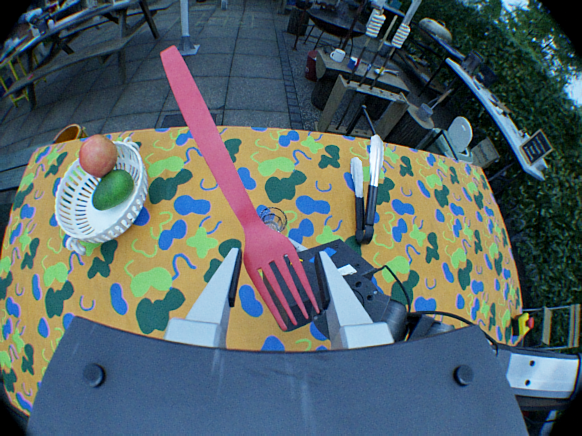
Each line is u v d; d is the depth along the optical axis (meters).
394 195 0.547
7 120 1.005
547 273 1.189
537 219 1.449
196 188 0.442
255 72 1.768
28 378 0.170
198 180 0.450
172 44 1.826
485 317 0.465
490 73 1.401
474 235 0.573
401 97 1.224
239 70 1.744
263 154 0.509
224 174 0.115
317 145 0.556
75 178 0.327
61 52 1.624
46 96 1.246
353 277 0.178
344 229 0.475
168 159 0.455
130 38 1.112
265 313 0.377
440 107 2.419
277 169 0.500
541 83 1.004
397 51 2.554
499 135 1.861
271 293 0.271
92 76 1.449
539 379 0.067
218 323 0.069
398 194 0.552
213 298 0.079
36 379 0.181
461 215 0.590
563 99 0.723
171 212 0.411
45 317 0.254
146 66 1.596
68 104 1.260
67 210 0.307
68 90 1.326
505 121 1.293
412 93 2.328
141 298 0.337
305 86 1.809
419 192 0.576
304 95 1.744
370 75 1.378
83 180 0.349
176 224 0.404
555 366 0.061
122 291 0.332
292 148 0.534
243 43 2.004
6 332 0.184
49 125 1.137
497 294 0.508
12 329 0.198
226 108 1.504
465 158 1.279
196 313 0.071
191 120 0.115
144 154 0.448
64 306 0.281
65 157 0.395
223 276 0.091
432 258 0.498
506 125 1.240
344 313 0.077
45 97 1.239
